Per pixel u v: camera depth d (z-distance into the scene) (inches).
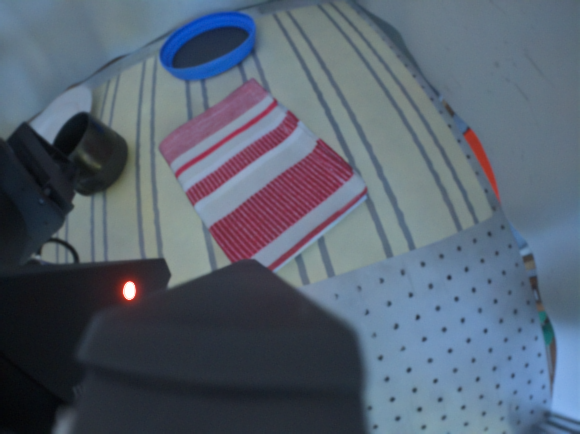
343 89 13.46
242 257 10.41
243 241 10.65
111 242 12.01
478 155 24.58
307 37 15.35
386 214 11.02
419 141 11.99
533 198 8.18
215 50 15.56
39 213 4.54
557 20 4.10
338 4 16.71
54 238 9.85
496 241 10.03
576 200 5.97
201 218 11.32
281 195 11.25
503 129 9.59
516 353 8.20
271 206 11.16
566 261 7.21
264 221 10.98
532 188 8.14
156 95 15.10
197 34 16.72
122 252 11.76
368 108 12.89
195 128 12.79
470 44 8.83
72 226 12.68
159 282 3.99
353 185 10.76
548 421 6.21
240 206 11.33
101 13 13.19
